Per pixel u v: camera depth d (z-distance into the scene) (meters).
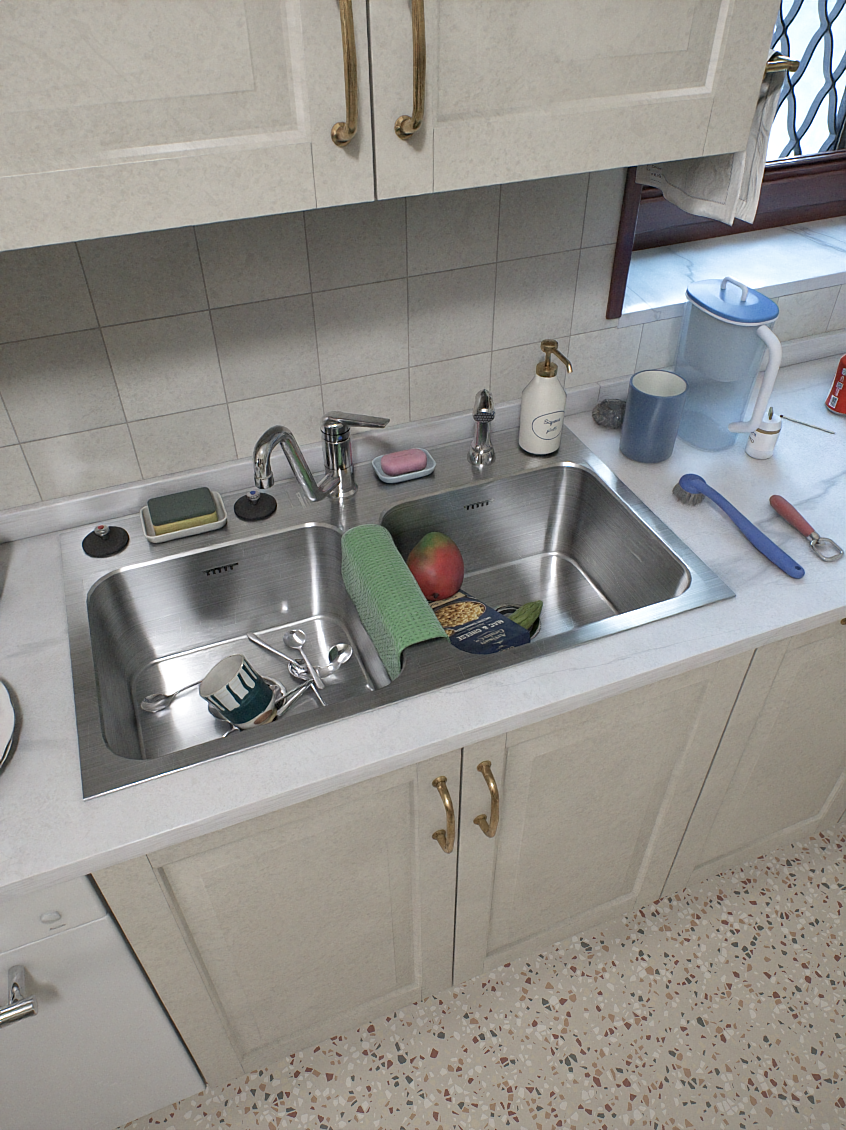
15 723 0.971
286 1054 1.403
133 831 0.861
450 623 1.237
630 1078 1.470
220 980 1.164
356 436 1.352
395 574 1.146
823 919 1.685
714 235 1.691
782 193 1.671
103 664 1.088
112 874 0.905
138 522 1.257
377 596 1.121
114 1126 1.323
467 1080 1.470
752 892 1.730
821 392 1.544
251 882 1.024
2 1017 0.901
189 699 1.232
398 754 0.932
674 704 1.149
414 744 0.941
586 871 1.397
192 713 1.212
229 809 0.880
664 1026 1.534
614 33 0.789
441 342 1.316
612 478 1.332
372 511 1.272
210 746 0.938
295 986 1.254
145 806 0.884
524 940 1.493
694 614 1.097
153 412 1.207
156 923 0.999
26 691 1.008
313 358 1.249
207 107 0.702
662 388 1.362
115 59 0.655
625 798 1.275
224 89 0.696
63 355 1.108
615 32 0.788
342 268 1.178
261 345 1.205
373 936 1.247
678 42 0.818
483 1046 1.512
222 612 1.287
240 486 1.320
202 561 1.219
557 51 0.779
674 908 1.706
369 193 0.795
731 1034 1.523
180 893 0.992
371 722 0.966
